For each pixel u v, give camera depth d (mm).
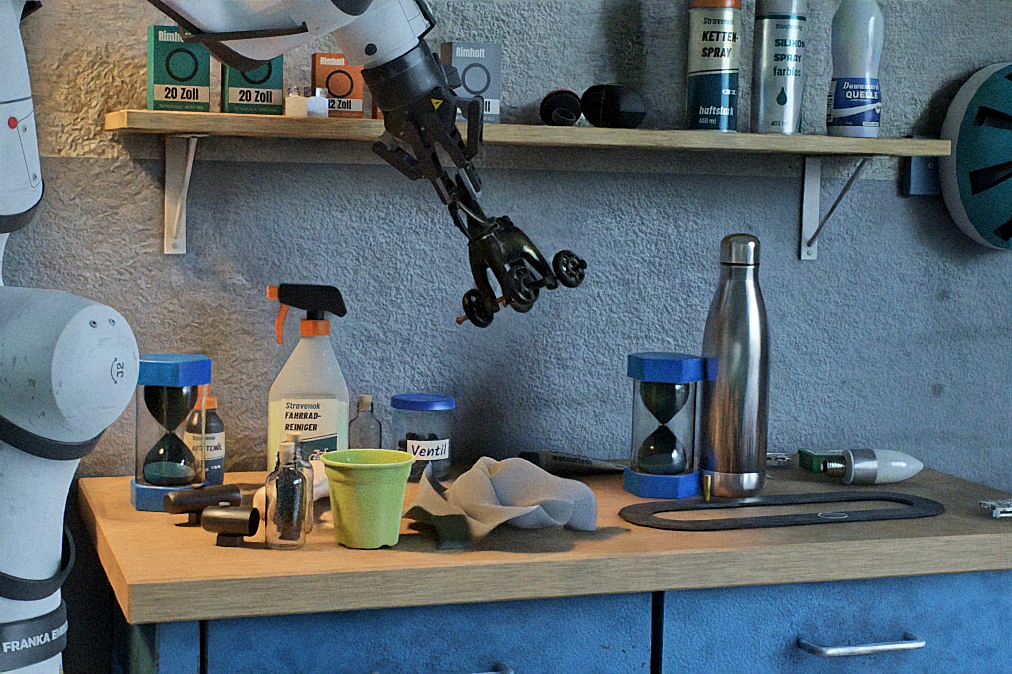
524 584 1588
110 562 1602
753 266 1901
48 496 1249
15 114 1206
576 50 2099
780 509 1858
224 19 1594
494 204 2081
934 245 2295
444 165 2054
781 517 1789
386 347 2052
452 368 2083
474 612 1618
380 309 2045
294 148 1992
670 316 2176
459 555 1593
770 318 2224
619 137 1910
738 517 1807
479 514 1637
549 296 2116
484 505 1635
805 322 2242
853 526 1778
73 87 1903
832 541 1701
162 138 1941
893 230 2271
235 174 1972
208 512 1602
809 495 1918
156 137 1938
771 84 2051
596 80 2111
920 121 2268
